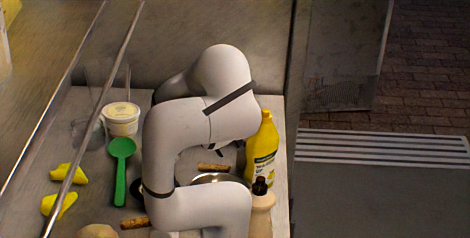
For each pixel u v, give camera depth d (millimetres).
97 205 1524
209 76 1042
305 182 3031
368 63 3402
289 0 1823
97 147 1703
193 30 1890
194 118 1007
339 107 3539
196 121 1008
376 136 3379
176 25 1883
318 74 3400
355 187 3010
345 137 3364
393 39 4382
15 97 822
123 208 1517
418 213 2868
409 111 3610
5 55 841
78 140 1718
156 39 1912
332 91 3504
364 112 3588
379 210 2877
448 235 2753
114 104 1777
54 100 830
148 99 1932
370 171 3116
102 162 1665
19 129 762
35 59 909
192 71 1099
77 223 1470
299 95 2002
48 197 1495
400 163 3179
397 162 3185
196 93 1136
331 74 3411
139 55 1946
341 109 3547
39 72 878
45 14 1038
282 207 1536
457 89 3832
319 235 2731
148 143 1024
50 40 960
